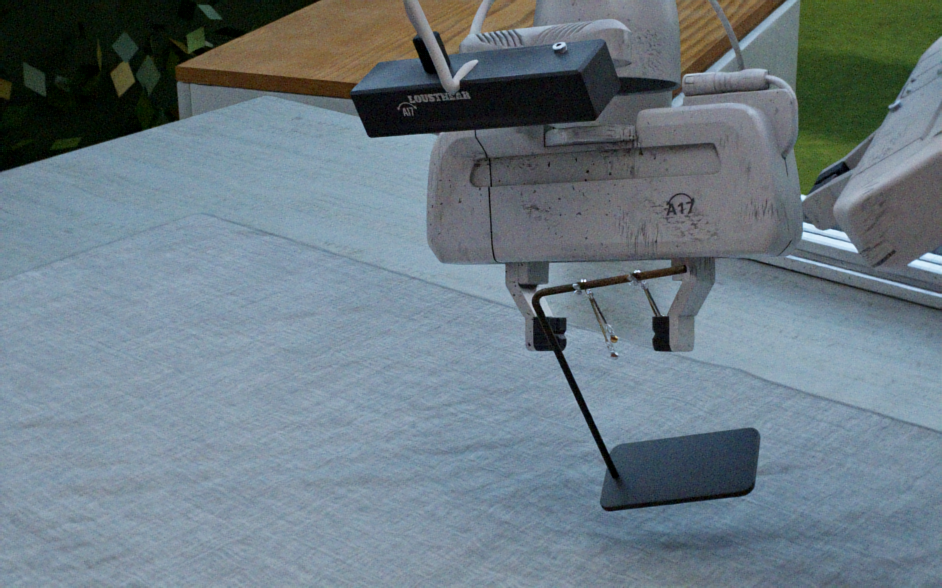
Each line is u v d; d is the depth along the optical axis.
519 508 1.019
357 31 2.425
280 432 1.120
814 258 1.358
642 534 0.994
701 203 0.859
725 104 0.854
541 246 0.908
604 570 0.959
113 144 1.707
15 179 1.611
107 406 1.159
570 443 1.098
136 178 1.607
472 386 1.180
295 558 0.975
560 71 0.768
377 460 1.083
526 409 1.147
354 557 0.975
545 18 0.890
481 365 1.212
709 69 2.301
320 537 0.996
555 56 0.783
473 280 1.361
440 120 0.815
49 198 1.559
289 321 1.288
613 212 0.885
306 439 1.111
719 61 2.338
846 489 1.039
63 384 1.192
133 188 1.581
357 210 1.516
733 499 1.030
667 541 0.987
